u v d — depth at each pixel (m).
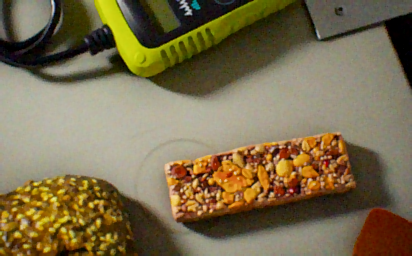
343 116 0.626
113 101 0.628
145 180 0.609
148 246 0.594
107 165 0.613
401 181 0.611
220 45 0.643
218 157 0.602
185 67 0.637
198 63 0.638
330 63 0.639
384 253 0.584
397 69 0.638
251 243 0.596
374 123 0.624
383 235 0.588
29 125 0.622
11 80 0.633
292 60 0.639
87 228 0.561
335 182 0.596
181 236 0.597
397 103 0.629
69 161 0.613
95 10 0.651
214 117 0.625
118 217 0.576
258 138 0.620
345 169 0.600
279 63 0.639
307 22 0.649
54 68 0.636
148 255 0.592
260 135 0.621
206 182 0.596
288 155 0.600
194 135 0.620
